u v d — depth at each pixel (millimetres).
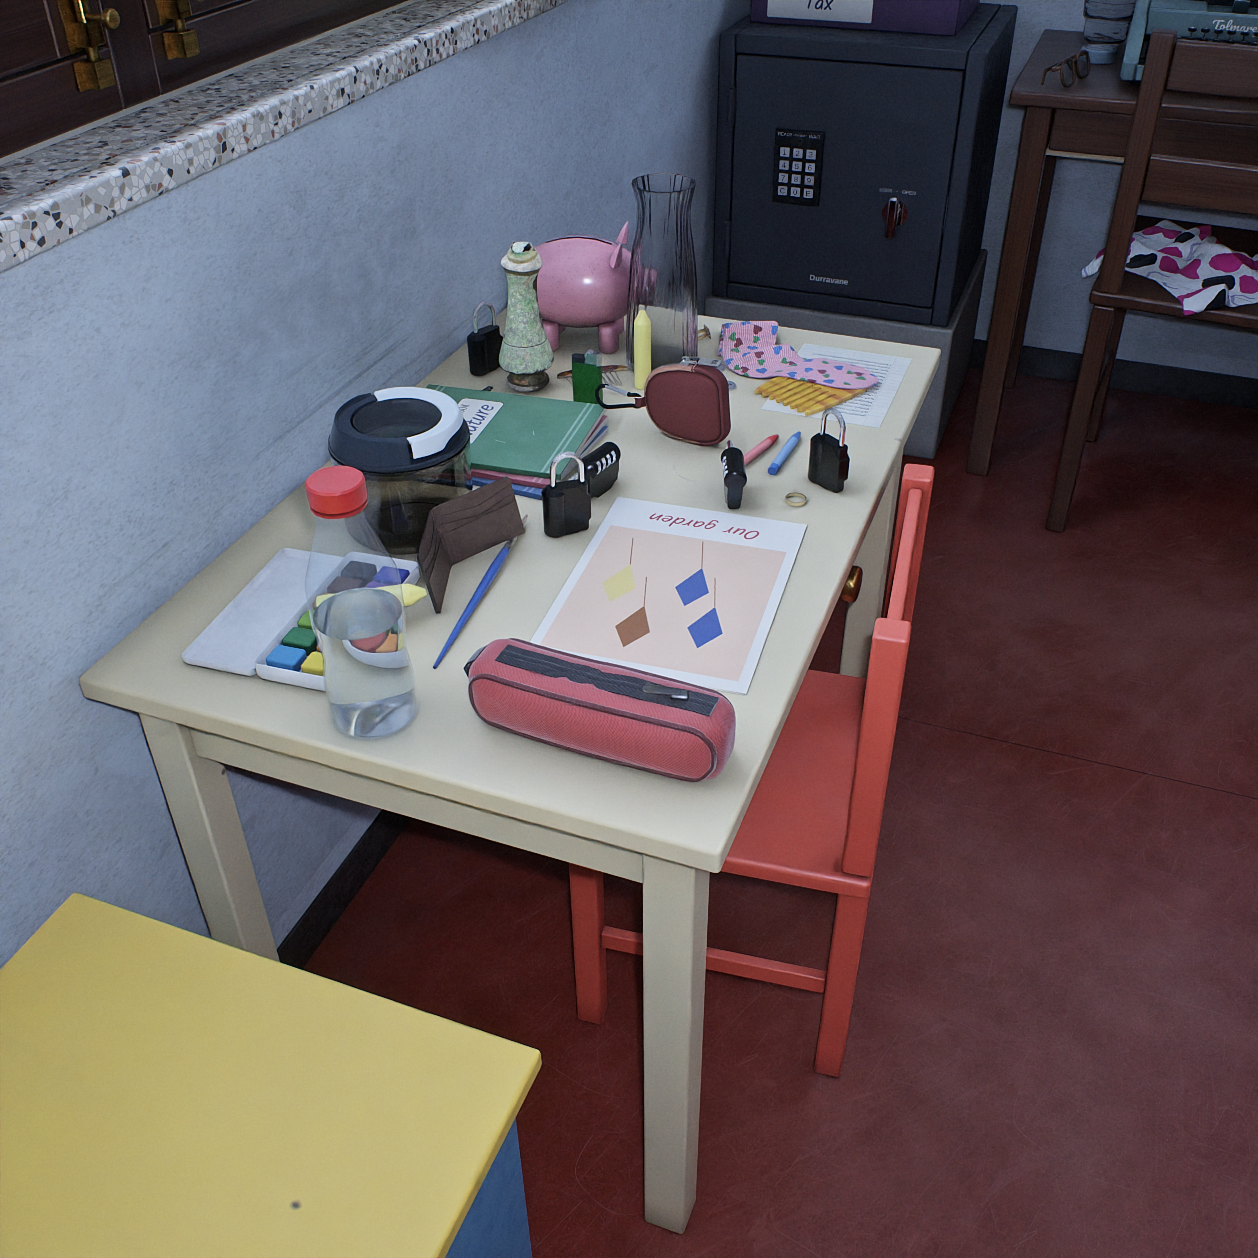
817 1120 1278
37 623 946
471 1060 825
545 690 879
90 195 866
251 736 937
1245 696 1802
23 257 823
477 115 1415
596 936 1285
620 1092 1308
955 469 2338
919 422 2330
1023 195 2011
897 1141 1258
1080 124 1922
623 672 888
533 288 1304
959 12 2023
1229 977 1410
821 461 1181
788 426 1294
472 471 1205
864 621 1620
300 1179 759
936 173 2077
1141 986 1402
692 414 1240
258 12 1174
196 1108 799
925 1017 1376
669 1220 1176
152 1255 722
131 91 1045
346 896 1506
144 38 1046
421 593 1015
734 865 1155
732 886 1532
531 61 1510
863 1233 1182
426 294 1393
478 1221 852
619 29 1737
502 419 1277
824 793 1218
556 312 1407
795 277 2271
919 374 1387
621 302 1401
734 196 2227
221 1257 721
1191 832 1590
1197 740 1729
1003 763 1699
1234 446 2395
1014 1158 1240
